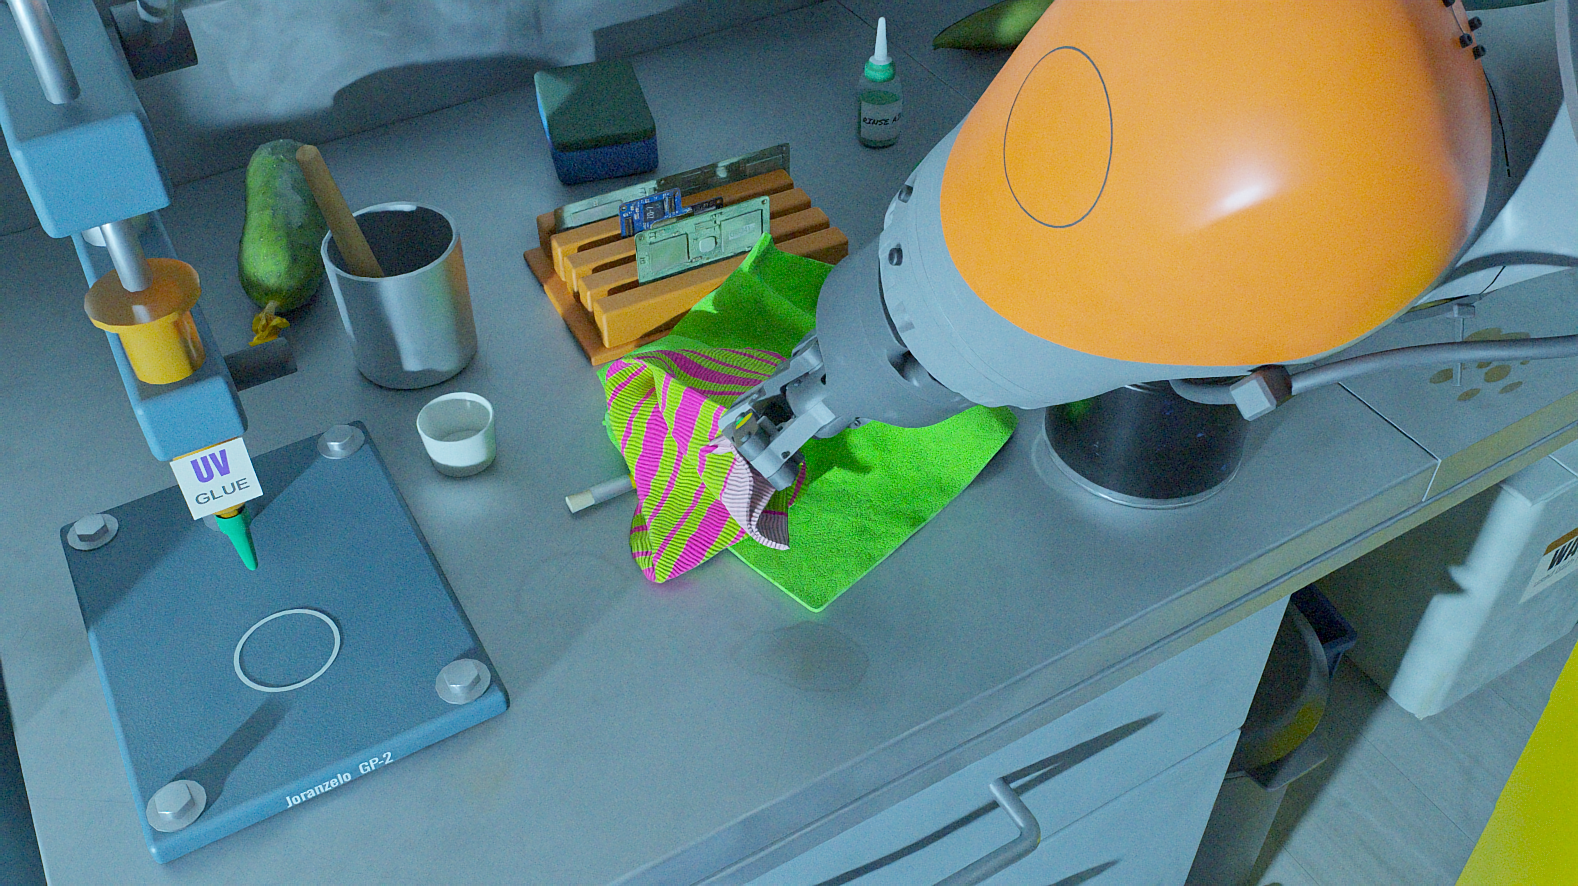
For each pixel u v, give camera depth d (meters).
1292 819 1.533
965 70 0.995
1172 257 0.363
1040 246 0.400
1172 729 0.763
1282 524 0.679
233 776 0.565
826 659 0.623
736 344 0.768
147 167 0.436
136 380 0.491
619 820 0.566
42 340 0.787
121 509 0.673
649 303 0.761
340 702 0.591
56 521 0.687
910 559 0.665
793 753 0.588
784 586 0.650
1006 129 0.405
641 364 0.704
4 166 0.838
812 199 0.881
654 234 0.756
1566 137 0.389
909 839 0.676
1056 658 0.623
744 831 0.572
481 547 0.673
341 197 0.673
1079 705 0.659
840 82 0.984
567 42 0.983
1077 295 0.399
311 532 0.661
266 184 0.815
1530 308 0.798
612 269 0.780
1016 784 0.701
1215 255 0.356
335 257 0.735
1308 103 0.329
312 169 0.651
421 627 0.620
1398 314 0.400
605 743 0.592
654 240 0.759
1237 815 1.223
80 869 0.551
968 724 0.616
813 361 0.567
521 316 0.799
